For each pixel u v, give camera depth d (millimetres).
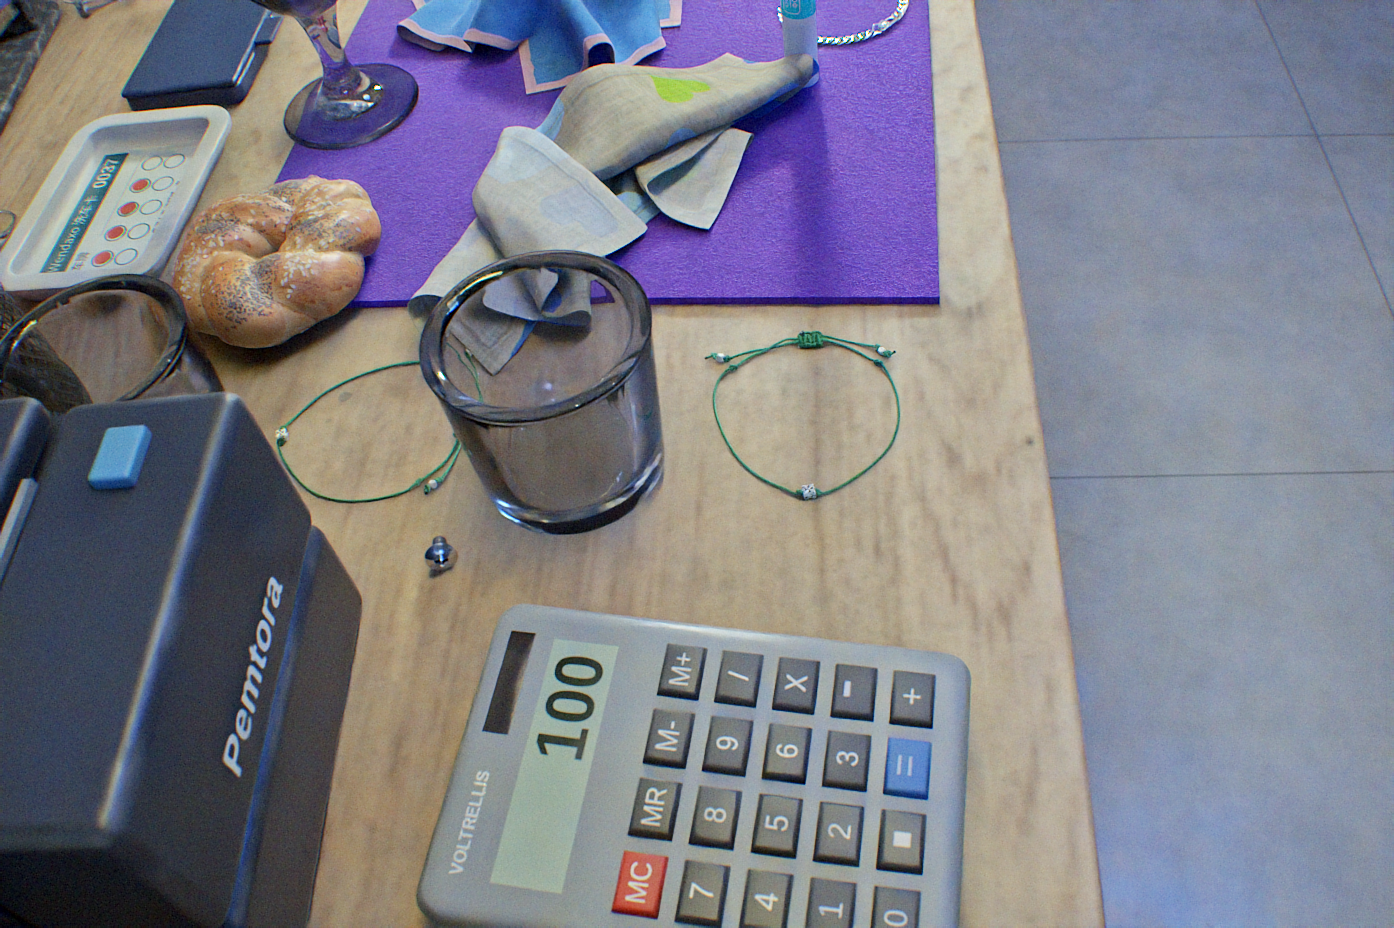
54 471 310
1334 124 1655
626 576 401
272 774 323
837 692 348
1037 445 416
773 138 531
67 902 272
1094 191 1616
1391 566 1214
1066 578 1252
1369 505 1262
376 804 360
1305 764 1096
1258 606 1205
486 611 399
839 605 386
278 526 339
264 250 499
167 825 266
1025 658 366
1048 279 1522
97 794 250
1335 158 1611
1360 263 1483
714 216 500
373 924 337
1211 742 1122
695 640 364
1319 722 1120
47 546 294
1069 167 1652
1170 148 1656
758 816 327
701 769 339
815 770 337
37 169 593
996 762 347
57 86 643
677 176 517
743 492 417
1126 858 1065
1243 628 1192
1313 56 1758
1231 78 1742
